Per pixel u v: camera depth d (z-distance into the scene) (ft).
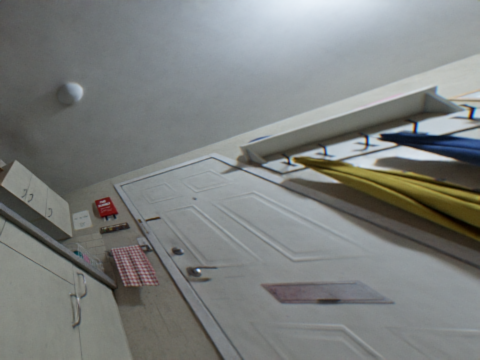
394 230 2.399
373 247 2.399
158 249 3.878
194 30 4.072
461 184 2.424
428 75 3.785
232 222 3.553
